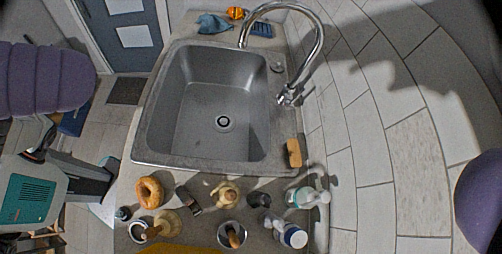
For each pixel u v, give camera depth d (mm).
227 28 682
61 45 759
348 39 319
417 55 142
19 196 137
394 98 203
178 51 603
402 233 142
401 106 188
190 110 766
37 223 192
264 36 718
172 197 388
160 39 1142
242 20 761
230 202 366
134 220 323
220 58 689
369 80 265
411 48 151
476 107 57
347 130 337
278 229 315
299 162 458
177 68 641
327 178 390
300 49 611
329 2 373
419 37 129
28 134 134
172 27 1024
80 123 1096
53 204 271
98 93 1322
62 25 645
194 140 714
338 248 277
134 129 433
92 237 808
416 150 155
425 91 138
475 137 59
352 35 301
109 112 1282
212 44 630
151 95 485
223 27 681
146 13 873
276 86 599
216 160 450
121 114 1305
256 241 383
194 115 760
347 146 331
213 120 769
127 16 850
